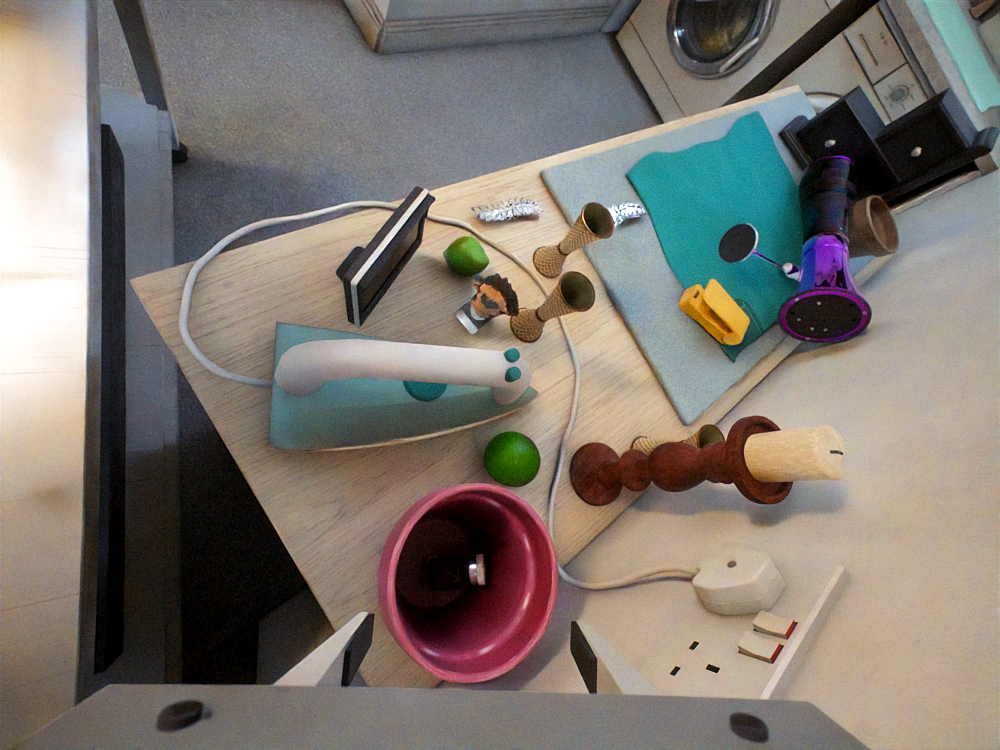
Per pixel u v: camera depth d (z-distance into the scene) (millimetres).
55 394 451
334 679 130
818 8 1672
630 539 514
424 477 485
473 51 1838
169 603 871
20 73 504
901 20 1485
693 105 2121
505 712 84
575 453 571
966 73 1542
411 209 443
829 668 260
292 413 376
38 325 459
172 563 886
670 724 84
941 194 1604
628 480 503
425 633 388
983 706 211
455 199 586
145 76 990
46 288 468
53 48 524
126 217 981
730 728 84
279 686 89
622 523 562
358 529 445
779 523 401
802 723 87
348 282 404
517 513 411
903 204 1712
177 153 1219
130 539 859
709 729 83
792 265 806
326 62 1534
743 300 775
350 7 1609
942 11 1588
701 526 462
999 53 1722
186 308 409
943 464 363
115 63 1250
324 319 479
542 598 390
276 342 396
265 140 1379
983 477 331
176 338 416
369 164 1513
